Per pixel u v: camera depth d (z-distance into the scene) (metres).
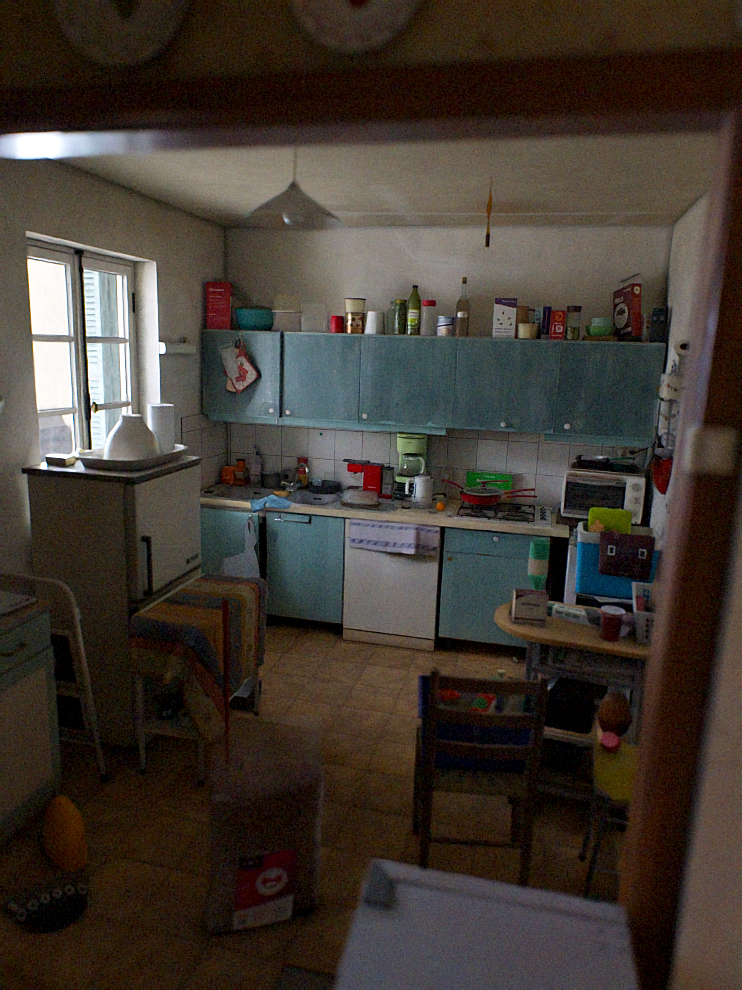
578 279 4.309
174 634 2.806
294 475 4.841
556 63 1.014
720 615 1.113
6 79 1.235
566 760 2.954
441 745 2.251
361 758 3.220
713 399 1.053
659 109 1.008
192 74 1.156
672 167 2.892
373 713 3.620
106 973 2.084
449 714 2.210
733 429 1.054
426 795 2.301
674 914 1.229
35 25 1.203
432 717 2.214
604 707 2.787
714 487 1.076
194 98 1.149
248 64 1.131
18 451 3.050
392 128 1.131
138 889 2.406
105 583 3.031
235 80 1.127
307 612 4.531
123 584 3.010
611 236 4.218
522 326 4.136
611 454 4.457
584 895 2.315
